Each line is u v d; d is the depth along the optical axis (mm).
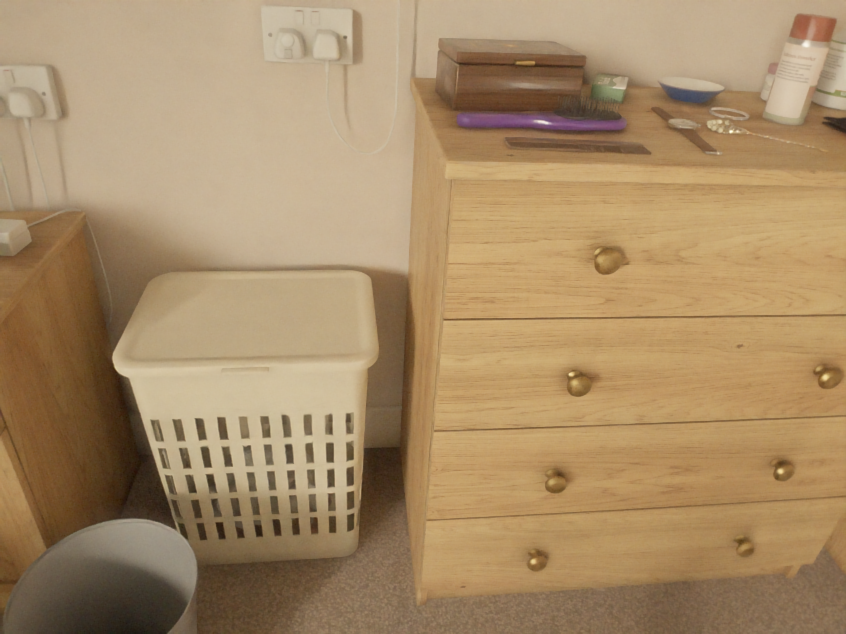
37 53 1008
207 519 1143
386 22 1041
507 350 853
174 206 1169
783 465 1006
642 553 1126
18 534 956
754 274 830
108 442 1244
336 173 1169
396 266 1284
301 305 1104
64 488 1045
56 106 1040
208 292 1124
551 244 774
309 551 1229
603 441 964
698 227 783
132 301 1263
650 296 831
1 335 858
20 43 998
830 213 792
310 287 1159
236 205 1181
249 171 1150
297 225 1215
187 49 1031
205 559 1206
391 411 1466
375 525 1325
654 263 804
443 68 927
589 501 1035
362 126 1128
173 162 1126
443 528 1032
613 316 842
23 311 919
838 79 1037
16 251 961
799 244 812
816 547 1179
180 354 963
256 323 1047
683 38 1103
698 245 797
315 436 1060
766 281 838
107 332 1247
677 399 934
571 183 735
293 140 1128
